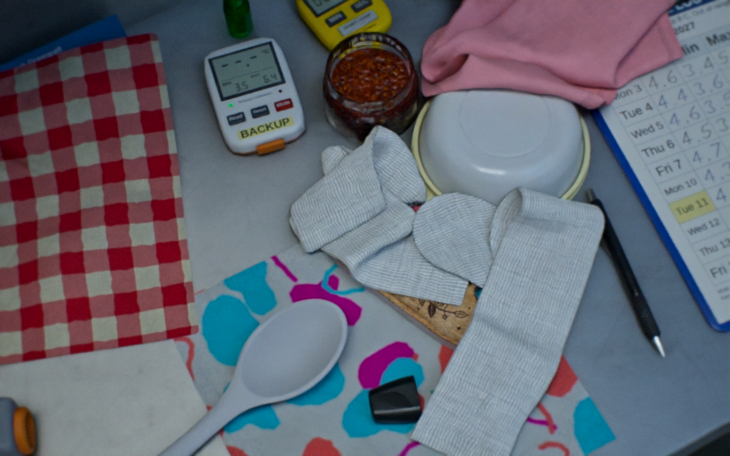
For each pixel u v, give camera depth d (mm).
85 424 888
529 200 896
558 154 917
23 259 945
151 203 961
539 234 915
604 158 965
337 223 923
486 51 973
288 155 979
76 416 891
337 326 890
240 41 1029
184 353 909
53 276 930
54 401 897
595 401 879
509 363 870
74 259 935
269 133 966
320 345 895
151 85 957
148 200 961
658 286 915
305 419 882
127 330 918
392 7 1038
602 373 888
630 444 863
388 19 1016
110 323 921
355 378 894
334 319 892
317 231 924
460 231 923
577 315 908
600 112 980
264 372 890
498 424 856
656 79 991
